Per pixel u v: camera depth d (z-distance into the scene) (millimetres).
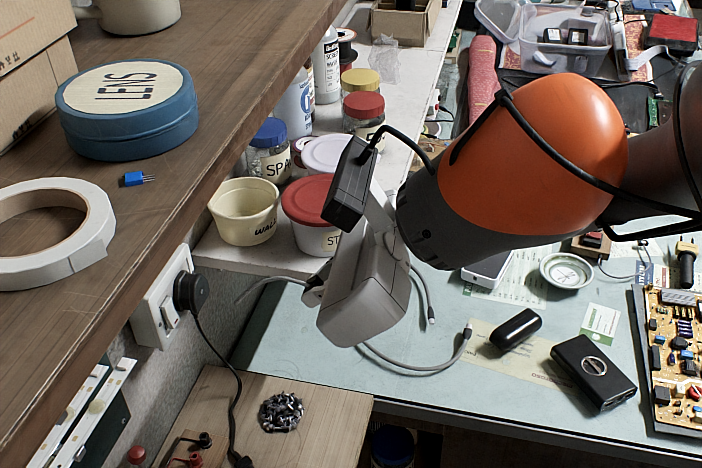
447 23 1497
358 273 617
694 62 514
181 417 920
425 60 1348
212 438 874
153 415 854
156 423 866
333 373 1064
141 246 337
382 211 613
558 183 510
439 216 569
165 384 876
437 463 1322
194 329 943
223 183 920
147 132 391
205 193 392
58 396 277
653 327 1091
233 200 942
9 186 360
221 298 1027
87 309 303
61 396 279
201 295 789
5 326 296
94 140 390
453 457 1100
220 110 447
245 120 438
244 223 866
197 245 904
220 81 482
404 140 586
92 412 622
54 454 590
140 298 333
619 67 1817
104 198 350
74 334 291
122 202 367
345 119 1132
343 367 1073
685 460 932
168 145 405
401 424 1077
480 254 584
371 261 589
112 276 320
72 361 283
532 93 527
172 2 553
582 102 508
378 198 611
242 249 896
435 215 571
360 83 1069
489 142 538
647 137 588
